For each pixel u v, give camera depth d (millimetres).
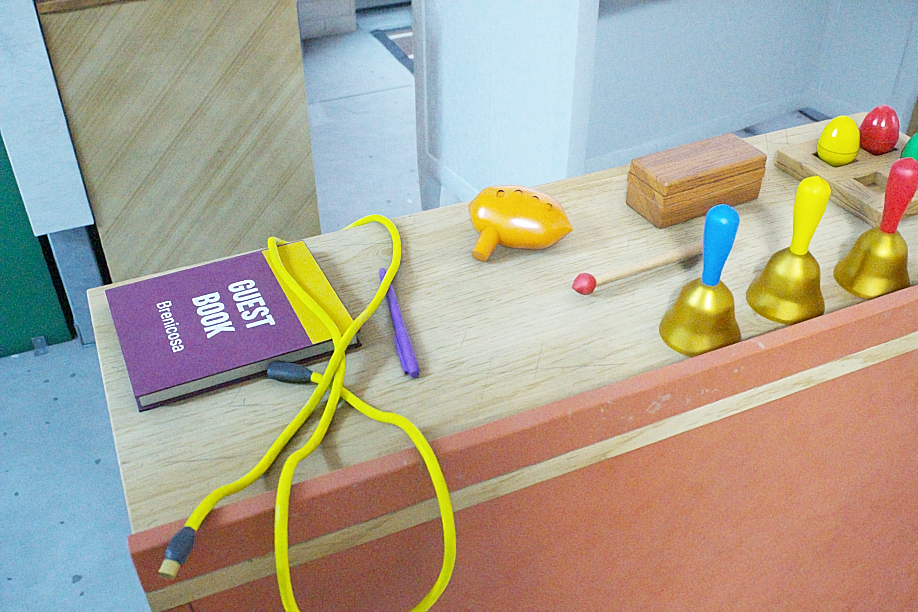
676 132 2413
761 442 752
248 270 800
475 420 673
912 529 996
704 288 716
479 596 708
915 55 2328
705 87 2391
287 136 1959
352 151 2844
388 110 3079
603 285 807
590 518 710
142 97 1782
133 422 672
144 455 646
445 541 592
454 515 636
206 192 1955
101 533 1659
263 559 578
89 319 2052
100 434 1862
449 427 667
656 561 793
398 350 732
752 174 899
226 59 1809
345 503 580
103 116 1772
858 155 960
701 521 785
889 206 761
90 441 1846
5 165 1818
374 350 738
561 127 1786
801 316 759
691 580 841
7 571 1589
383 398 692
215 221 2004
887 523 957
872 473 872
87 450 1826
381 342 746
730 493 778
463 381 707
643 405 651
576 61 1683
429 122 2264
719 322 718
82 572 1589
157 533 540
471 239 868
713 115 2469
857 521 921
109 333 756
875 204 879
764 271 774
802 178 951
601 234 874
